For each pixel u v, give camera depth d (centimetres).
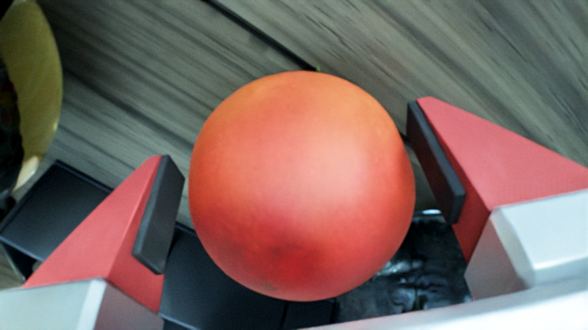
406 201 6.6
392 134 6.4
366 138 5.8
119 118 10.8
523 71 6.8
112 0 7.5
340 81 6.5
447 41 6.8
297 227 5.5
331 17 6.9
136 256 5.6
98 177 13.9
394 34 6.9
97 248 5.4
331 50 7.5
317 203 5.4
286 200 5.4
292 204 5.4
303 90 6.0
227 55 8.3
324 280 6.2
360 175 5.6
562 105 7.2
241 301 15.3
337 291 6.9
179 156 11.7
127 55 8.7
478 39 6.6
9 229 11.1
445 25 6.5
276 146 5.5
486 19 6.2
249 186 5.5
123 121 10.8
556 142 8.0
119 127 11.1
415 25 6.7
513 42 6.4
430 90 7.8
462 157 5.1
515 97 7.4
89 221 6.1
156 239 6.2
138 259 5.7
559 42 6.1
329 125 5.6
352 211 5.6
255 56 8.1
